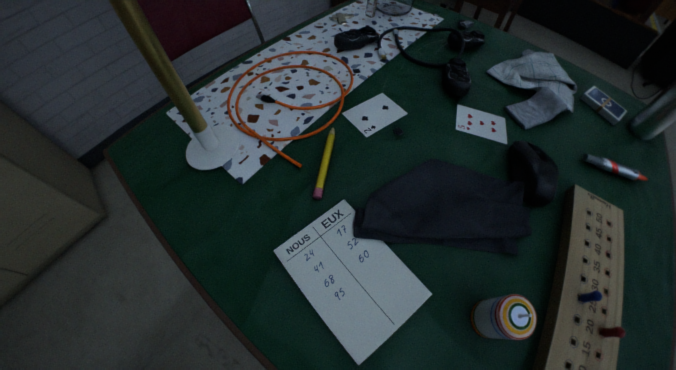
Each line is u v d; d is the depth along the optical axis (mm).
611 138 378
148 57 210
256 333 231
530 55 480
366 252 270
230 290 253
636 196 312
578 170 338
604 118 407
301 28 548
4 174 606
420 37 530
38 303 806
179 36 698
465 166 340
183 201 309
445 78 420
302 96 411
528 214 281
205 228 290
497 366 211
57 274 881
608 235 260
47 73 824
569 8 1912
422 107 403
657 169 341
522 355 214
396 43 497
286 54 477
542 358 201
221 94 418
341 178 329
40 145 845
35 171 714
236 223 294
